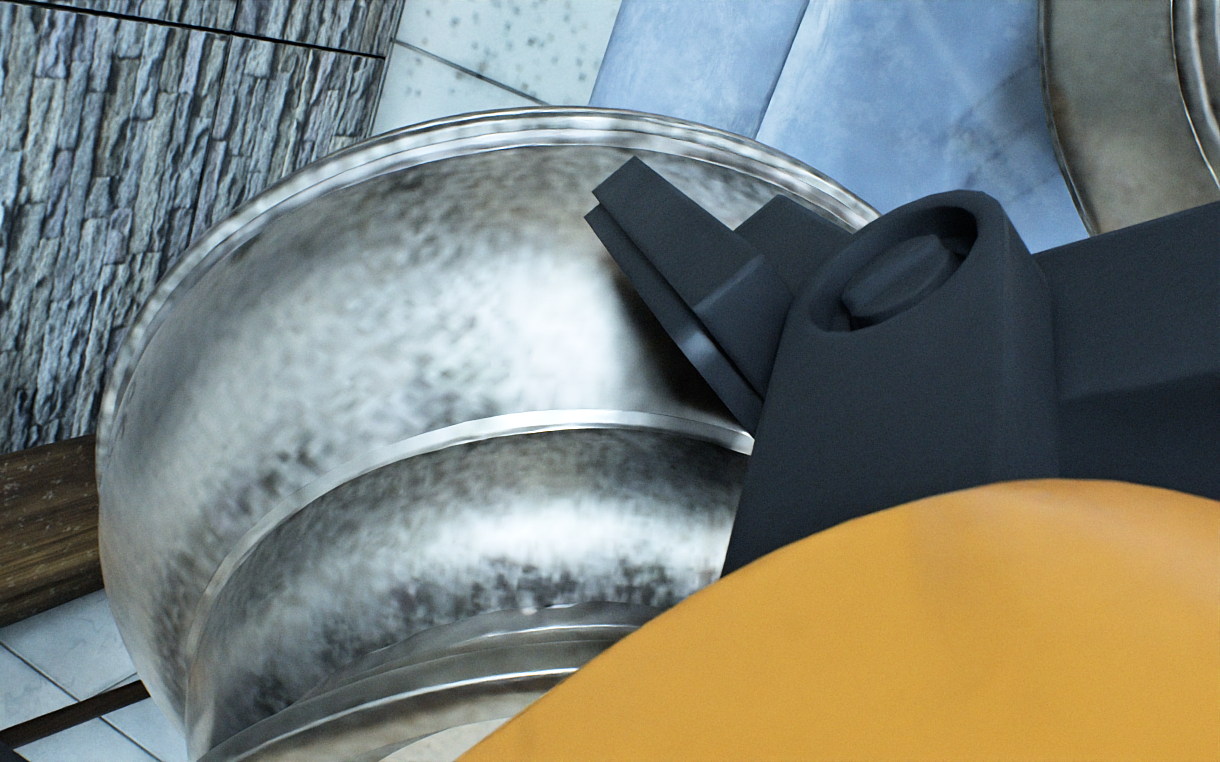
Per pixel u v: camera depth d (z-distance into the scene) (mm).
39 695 1070
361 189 111
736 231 84
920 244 53
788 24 214
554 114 113
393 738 78
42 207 959
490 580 92
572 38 1224
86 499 981
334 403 102
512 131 112
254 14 1090
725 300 58
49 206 966
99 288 1065
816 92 215
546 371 100
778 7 212
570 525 93
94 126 972
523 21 1245
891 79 208
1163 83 130
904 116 209
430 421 100
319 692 85
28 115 904
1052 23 138
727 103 218
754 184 115
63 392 1083
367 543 95
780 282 58
